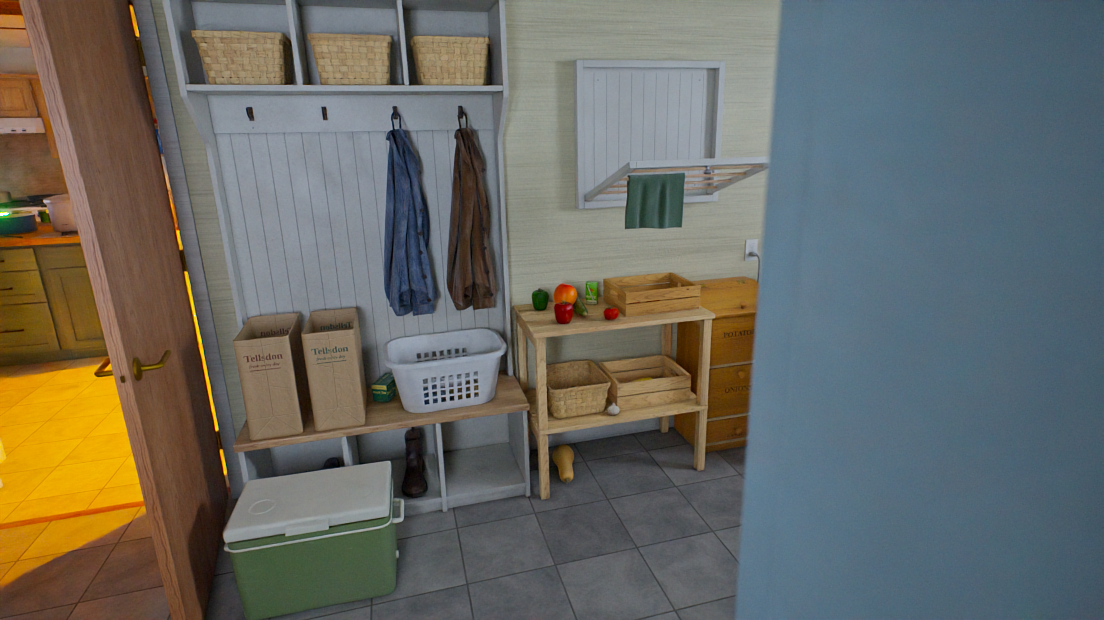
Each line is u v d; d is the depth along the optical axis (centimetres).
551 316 265.1
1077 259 8.0
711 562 225.7
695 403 278.2
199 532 210.9
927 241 10.1
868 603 12.3
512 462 282.7
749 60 285.6
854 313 11.9
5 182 635.3
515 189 271.0
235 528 193.4
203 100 221.8
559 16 256.9
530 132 266.2
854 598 12.7
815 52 12.7
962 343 9.7
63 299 427.0
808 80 13.0
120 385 159.8
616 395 271.6
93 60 167.0
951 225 9.7
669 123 281.6
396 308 252.4
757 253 314.8
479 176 252.3
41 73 138.4
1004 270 8.9
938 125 9.7
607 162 278.3
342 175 248.2
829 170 12.2
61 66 143.0
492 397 258.4
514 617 202.2
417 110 247.9
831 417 12.8
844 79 11.6
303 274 254.1
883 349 11.3
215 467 251.0
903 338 10.8
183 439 205.8
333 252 255.1
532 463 294.6
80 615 208.3
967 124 9.3
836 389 12.6
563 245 284.3
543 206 276.6
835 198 12.1
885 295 11.1
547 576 220.3
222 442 263.3
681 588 213.4
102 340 440.4
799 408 13.9
